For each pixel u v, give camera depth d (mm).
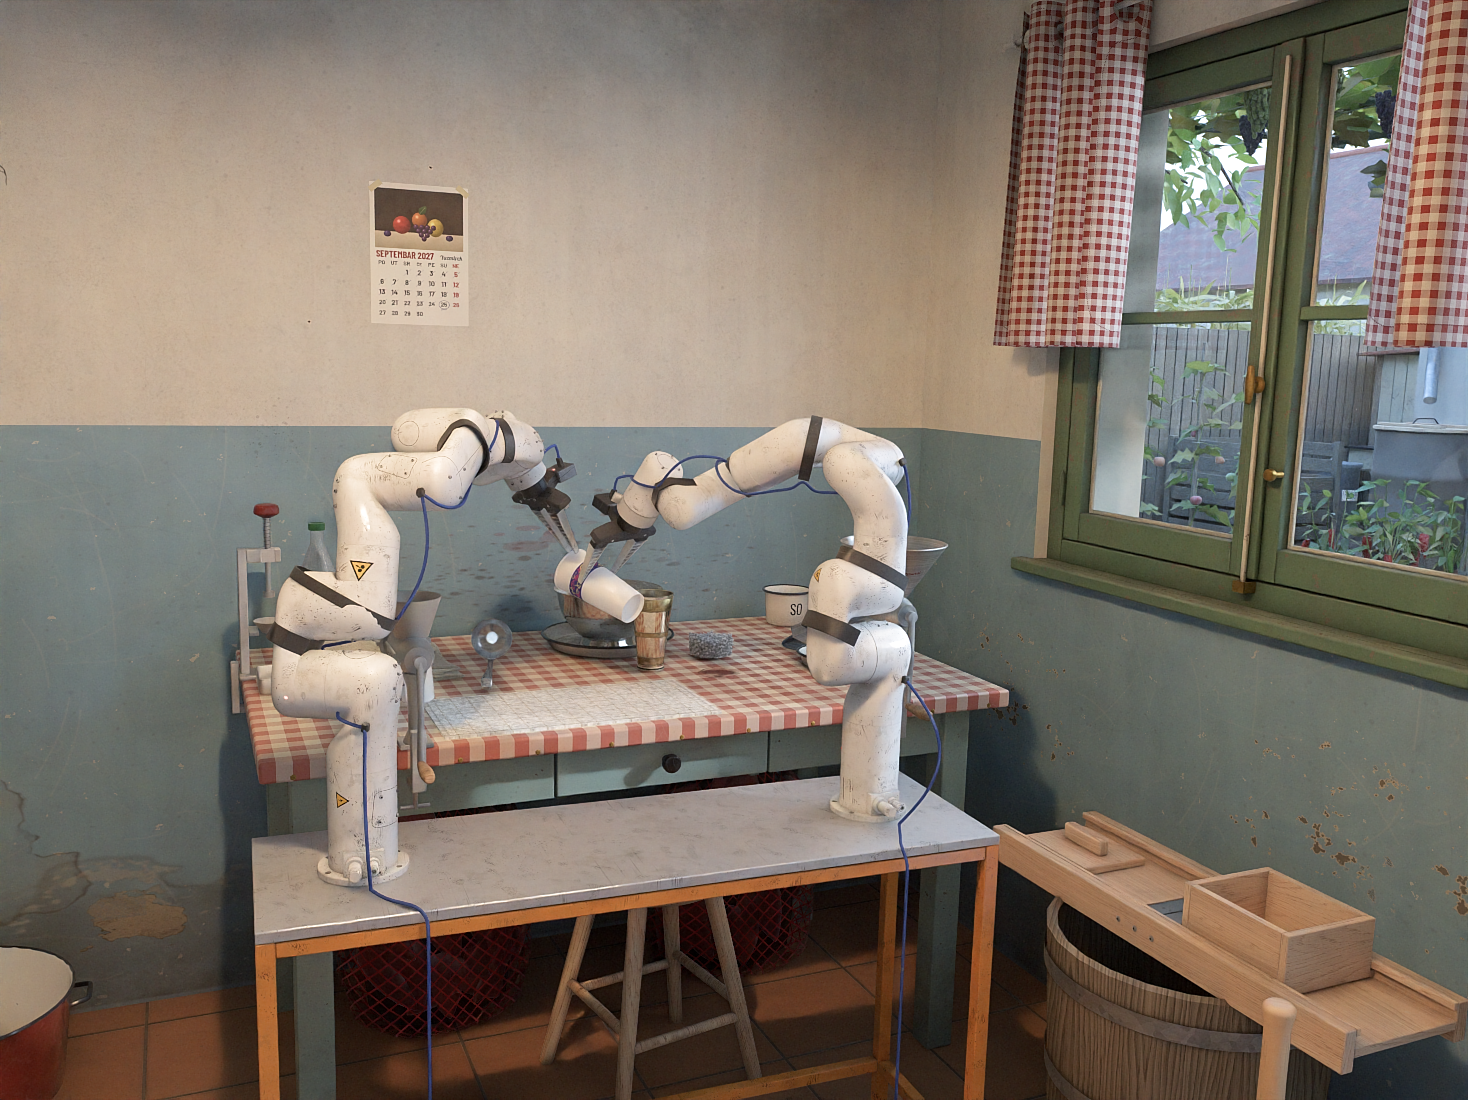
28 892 2585
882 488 1930
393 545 1732
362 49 2605
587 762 2214
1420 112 1793
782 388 3107
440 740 2057
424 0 2640
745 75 2949
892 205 3155
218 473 2614
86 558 2537
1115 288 2502
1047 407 2826
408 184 2678
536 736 2095
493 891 1705
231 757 2708
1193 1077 1852
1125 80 2442
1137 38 2438
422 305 2726
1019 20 2850
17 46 2363
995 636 3019
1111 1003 1900
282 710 1701
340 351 2675
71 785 2588
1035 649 2879
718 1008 2748
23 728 2537
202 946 2742
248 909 2770
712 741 2308
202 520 2615
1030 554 2883
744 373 3060
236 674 2408
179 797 2677
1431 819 1973
